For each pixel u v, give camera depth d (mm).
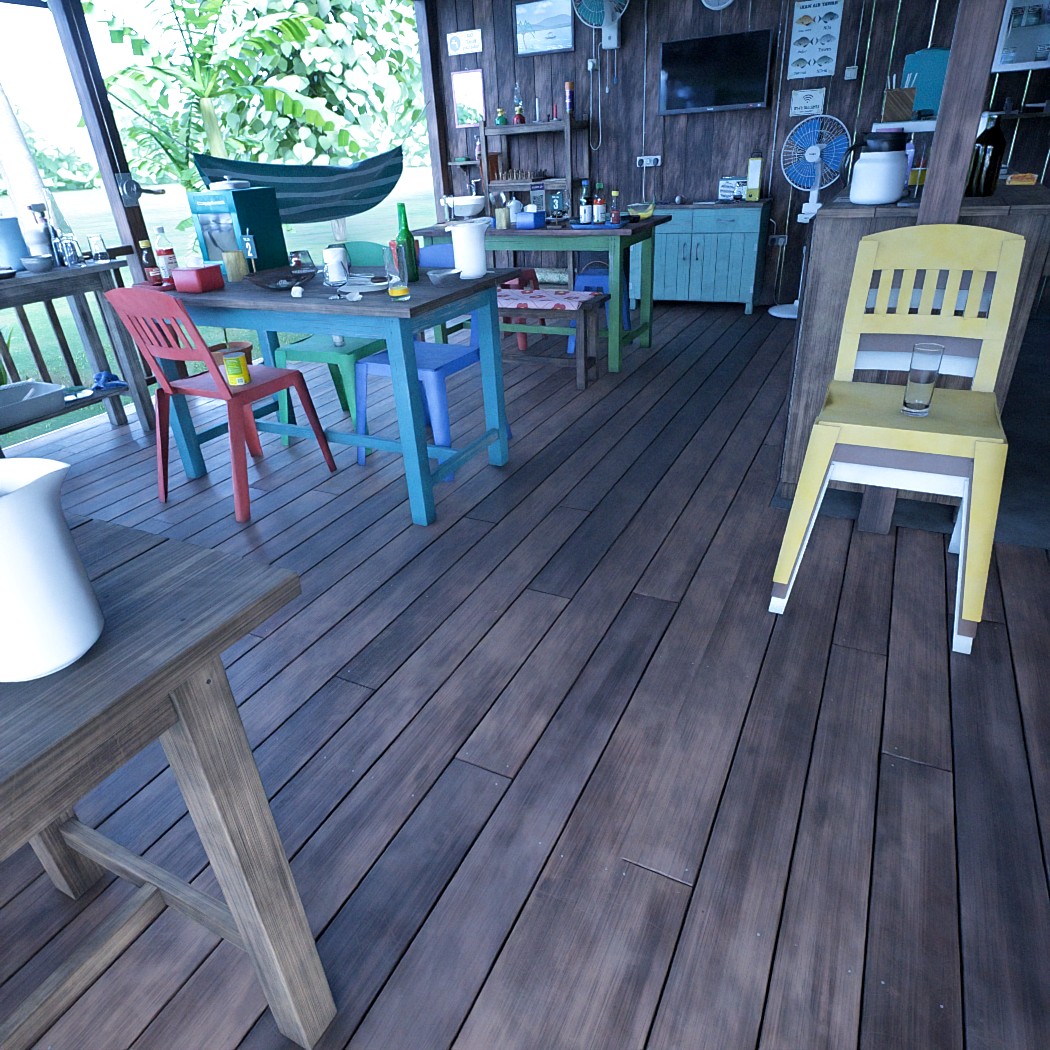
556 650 1749
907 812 1279
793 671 1632
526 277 4325
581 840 1267
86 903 1213
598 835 1274
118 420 3515
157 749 1527
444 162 5756
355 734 1533
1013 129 4111
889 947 1071
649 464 2726
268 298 2234
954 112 1637
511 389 3685
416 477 2293
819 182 4443
